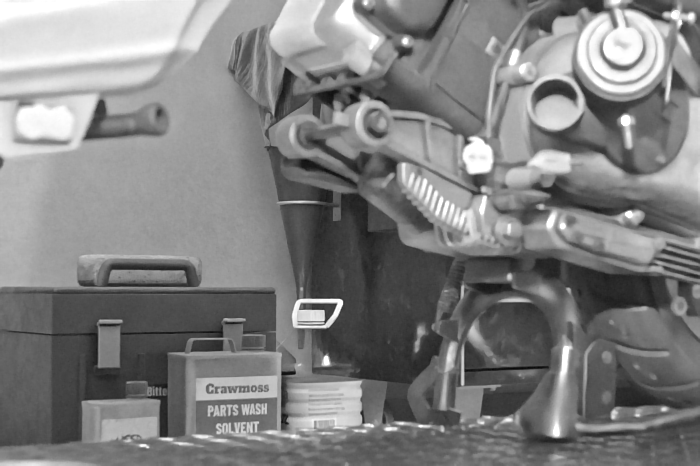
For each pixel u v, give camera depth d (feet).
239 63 8.615
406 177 4.183
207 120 8.769
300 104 8.233
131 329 7.110
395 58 4.087
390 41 4.160
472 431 4.645
